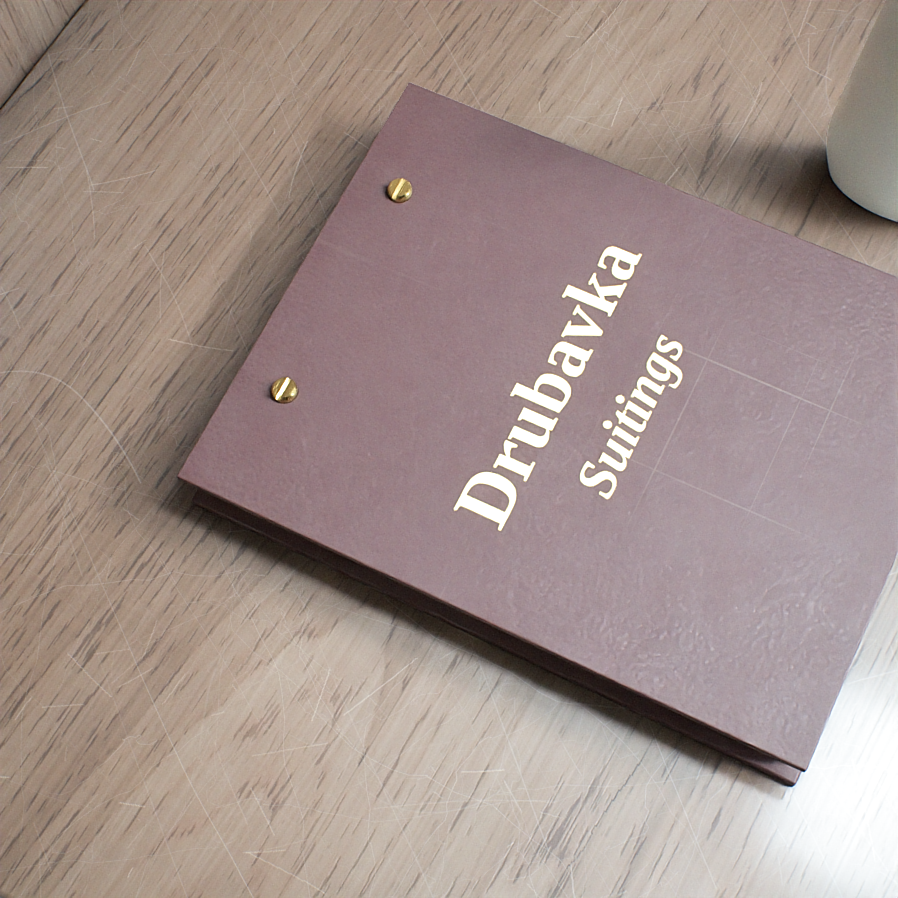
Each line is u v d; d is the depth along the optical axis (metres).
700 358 0.534
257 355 0.541
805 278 0.543
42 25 0.612
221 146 0.601
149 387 0.567
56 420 0.564
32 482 0.556
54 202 0.595
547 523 0.516
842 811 0.505
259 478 0.525
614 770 0.512
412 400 0.533
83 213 0.593
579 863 0.502
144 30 0.621
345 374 0.537
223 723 0.523
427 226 0.556
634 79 0.604
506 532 0.515
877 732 0.513
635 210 0.555
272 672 0.528
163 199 0.594
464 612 0.507
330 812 0.511
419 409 0.532
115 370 0.570
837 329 0.536
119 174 0.599
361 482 0.523
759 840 0.503
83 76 0.615
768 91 0.600
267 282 0.580
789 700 0.492
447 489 0.521
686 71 0.605
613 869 0.501
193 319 0.576
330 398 0.534
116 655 0.532
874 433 0.522
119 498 0.552
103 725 0.524
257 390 0.537
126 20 0.623
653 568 0.509
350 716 0.522
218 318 0.576
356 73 0.610
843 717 0.515
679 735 0.515
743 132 0.594
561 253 0.550
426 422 0.530
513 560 0.512
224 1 0.625
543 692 0.522
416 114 0.573
